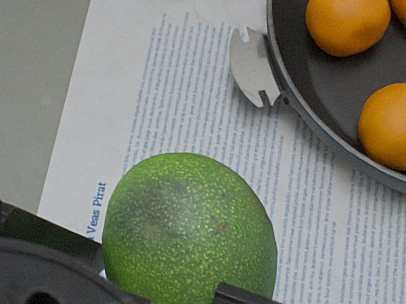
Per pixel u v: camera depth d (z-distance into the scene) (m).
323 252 0.672
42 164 0.697
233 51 0.695
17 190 0.687
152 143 0.706
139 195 0.349
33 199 0.684
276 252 0.372
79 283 0.177
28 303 0.172
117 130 0.710
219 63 0.738
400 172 0.694
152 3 0.761
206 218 0.342
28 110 0.716
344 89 0.726
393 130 0.656
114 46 0.742
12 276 0.171
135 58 0.738
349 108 0.718
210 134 0.711
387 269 0.667
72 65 0.735
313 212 0.685
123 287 0.355
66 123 0.711
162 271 0.343
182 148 0.705
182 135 0.710
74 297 0.174
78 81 0.727
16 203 0.682
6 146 0.702
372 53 0.741
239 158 0.702
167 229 0.342
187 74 0.733
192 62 0.738
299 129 0.715
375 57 0.739
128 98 0.722
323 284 0.661
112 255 0.355
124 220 0.350
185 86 0.728
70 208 0.681
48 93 0.723
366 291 0.660
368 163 0.648
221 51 0.743
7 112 0.715
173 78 0.731
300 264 0.667
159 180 0.348
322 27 0.703
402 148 0.659
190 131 0.711
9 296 0.167
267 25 0.697
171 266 0.342
